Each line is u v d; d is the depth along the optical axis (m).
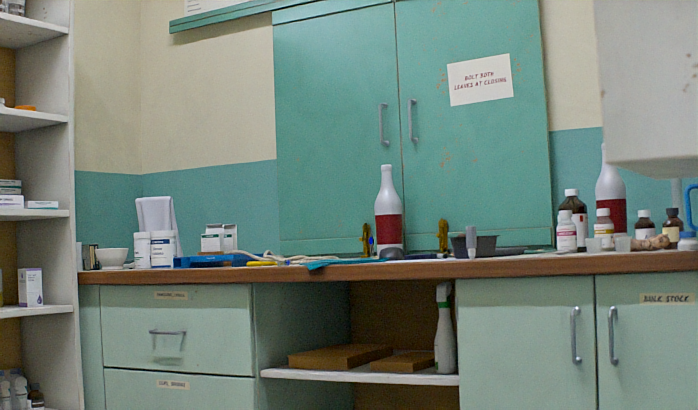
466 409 1.958
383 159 2.654
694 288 1.709
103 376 2.544
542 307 1.874
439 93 2.563
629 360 1.774
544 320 1.871
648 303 1.756
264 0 2.869
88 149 2.960
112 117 3.073
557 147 2.418
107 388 2.531
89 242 2.942
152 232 2.534
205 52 3.058
